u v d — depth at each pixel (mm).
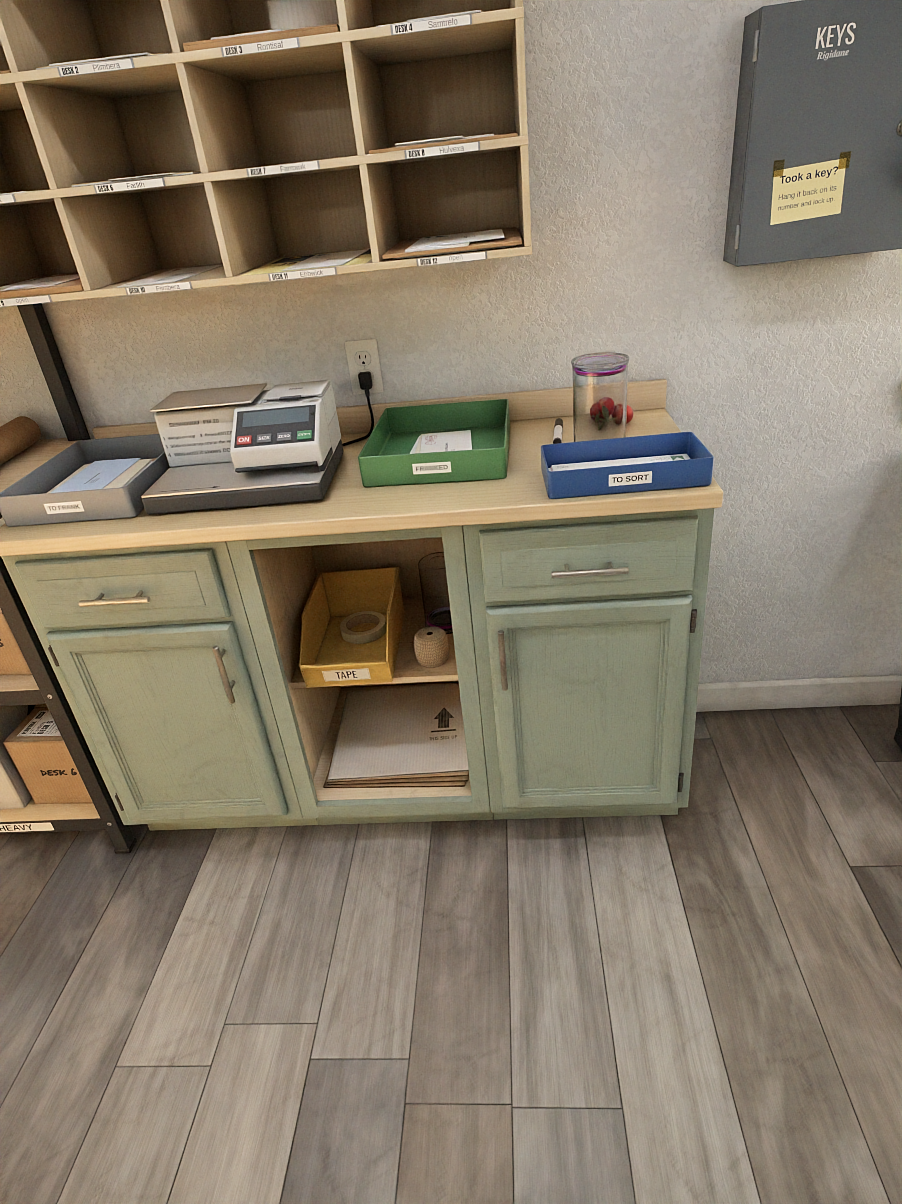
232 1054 1355
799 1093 1212
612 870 1616
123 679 1503
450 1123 1223
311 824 1815
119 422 1713
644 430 1496
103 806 1722
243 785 1639
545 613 1359
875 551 1777
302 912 1602
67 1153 1245
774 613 1879
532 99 1357
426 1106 1248
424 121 1376
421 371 1616
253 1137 1235
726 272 1485
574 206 1440
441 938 1514
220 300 1564
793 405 1612
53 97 1196
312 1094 1283
